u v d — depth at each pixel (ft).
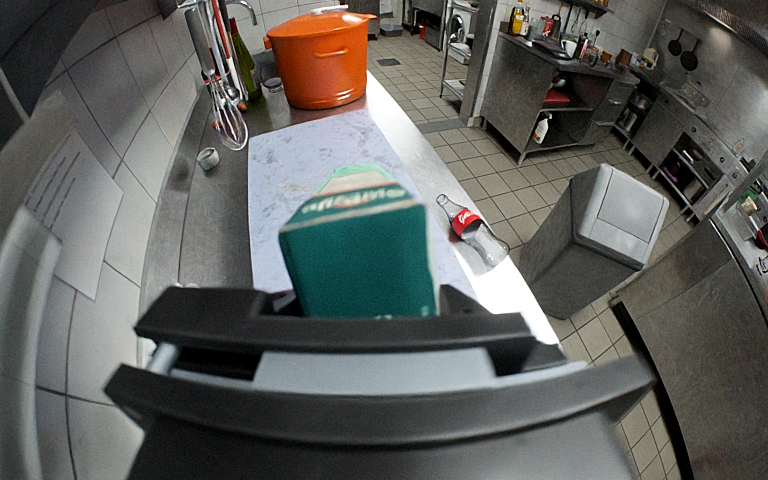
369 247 0.221
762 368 1.068
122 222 1.043
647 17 4.651
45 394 0.319
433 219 1.701
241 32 3.467
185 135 1.919
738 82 2.854
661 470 2.336
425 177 1.918
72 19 0.243
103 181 0.894
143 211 1.264
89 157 0.781
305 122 2.330
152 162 1.427
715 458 1.419
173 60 1.763
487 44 5.221
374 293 0.236
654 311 3.202
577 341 4.018
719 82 3.615
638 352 3.767
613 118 5.859
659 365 3.089
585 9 4.537
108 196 0.931
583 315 4.279
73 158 0.665
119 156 1.055
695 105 4.448
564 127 6.734
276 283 1.449
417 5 11.069
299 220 0.215
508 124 6.097
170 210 1.525
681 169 5.713
